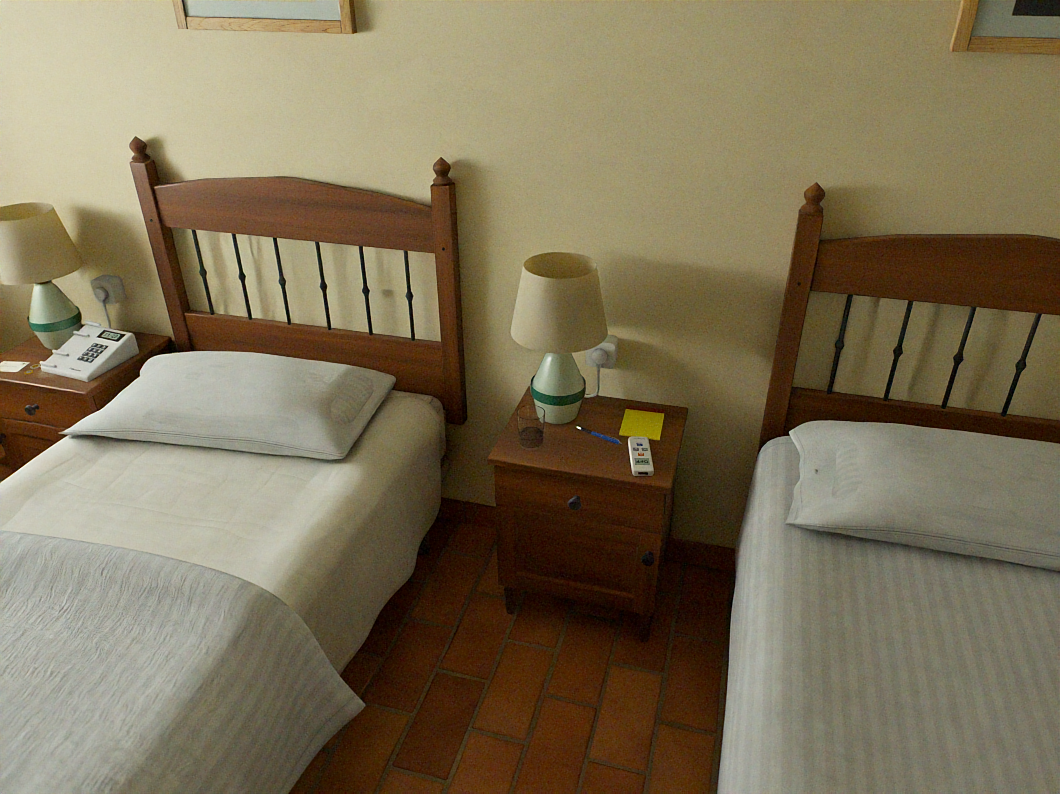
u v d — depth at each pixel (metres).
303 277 2.363
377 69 1.990
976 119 1.686
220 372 2.149
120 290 2.563
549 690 2.081
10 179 2.486
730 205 1.915
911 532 1.646
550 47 1.851
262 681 1.424
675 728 1.981
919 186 1.780
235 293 2.463
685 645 2.209
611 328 2.165
